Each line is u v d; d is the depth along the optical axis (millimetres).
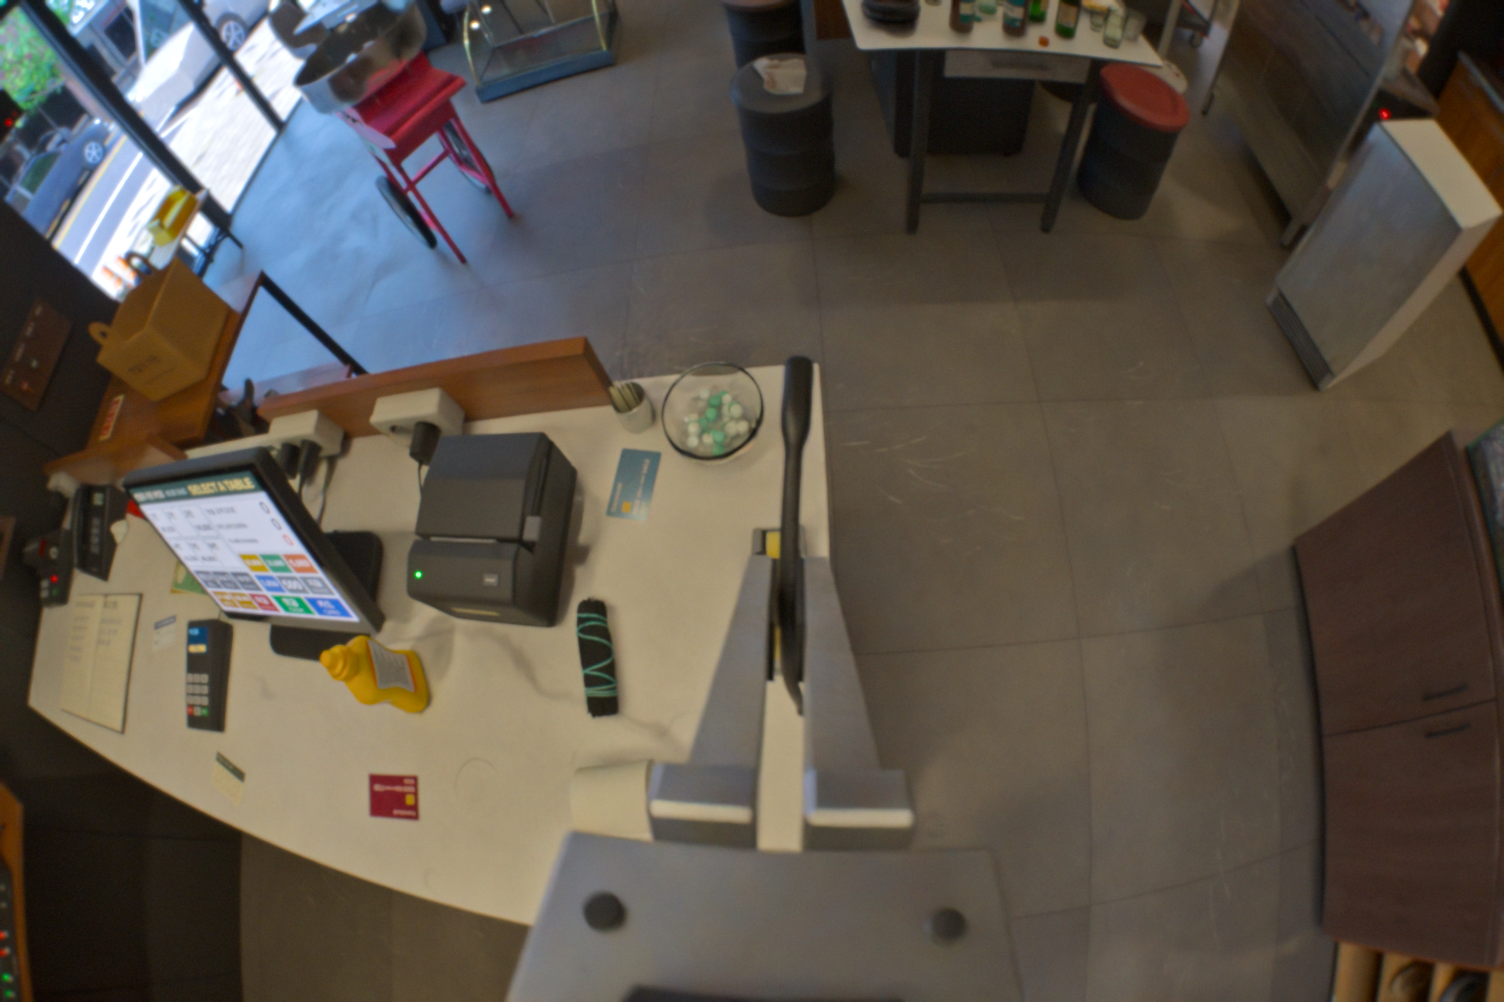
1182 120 1355
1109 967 1040
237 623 797
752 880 84
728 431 700
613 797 539
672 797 99
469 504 623
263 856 1577
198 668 735
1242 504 1355
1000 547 1496
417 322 2259
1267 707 1148
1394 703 747
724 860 88
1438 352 1250
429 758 658
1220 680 1218
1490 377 1111
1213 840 1077
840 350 1803
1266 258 1595
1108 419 1545
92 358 1189
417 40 1563
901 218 1948
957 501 1565
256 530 562
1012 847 1225
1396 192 787
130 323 1016
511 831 610
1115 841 1160
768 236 2027
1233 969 917
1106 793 1210
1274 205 1663
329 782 671
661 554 693
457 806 631
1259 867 1001
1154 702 1254
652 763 579
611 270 2116
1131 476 1472
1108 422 1542
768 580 171
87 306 1150
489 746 650
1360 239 987
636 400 763
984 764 1316
